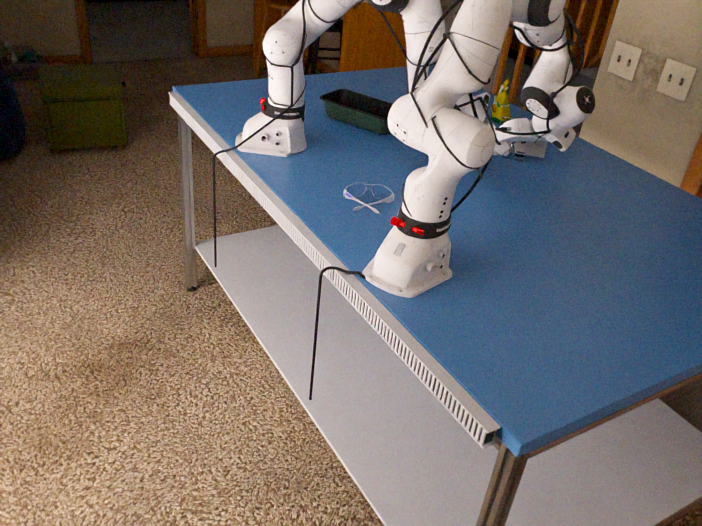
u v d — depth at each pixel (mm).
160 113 4655
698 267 1688
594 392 1255
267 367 2568
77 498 2006
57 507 1975
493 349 1336
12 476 2051
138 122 4484
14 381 2386
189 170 2626
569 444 2061
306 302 2559
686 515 2157
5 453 2121
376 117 2193
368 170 2000
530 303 1485
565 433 1193
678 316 1494
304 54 5835
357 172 1981
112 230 3303
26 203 3449
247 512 2019
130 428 2253
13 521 1923
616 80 2441
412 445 2000
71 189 3618
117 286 2918
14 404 2296
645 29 2300
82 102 3846
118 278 2969
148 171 3883
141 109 4686
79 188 3635
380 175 1978
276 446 2244
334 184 1900
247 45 5986
